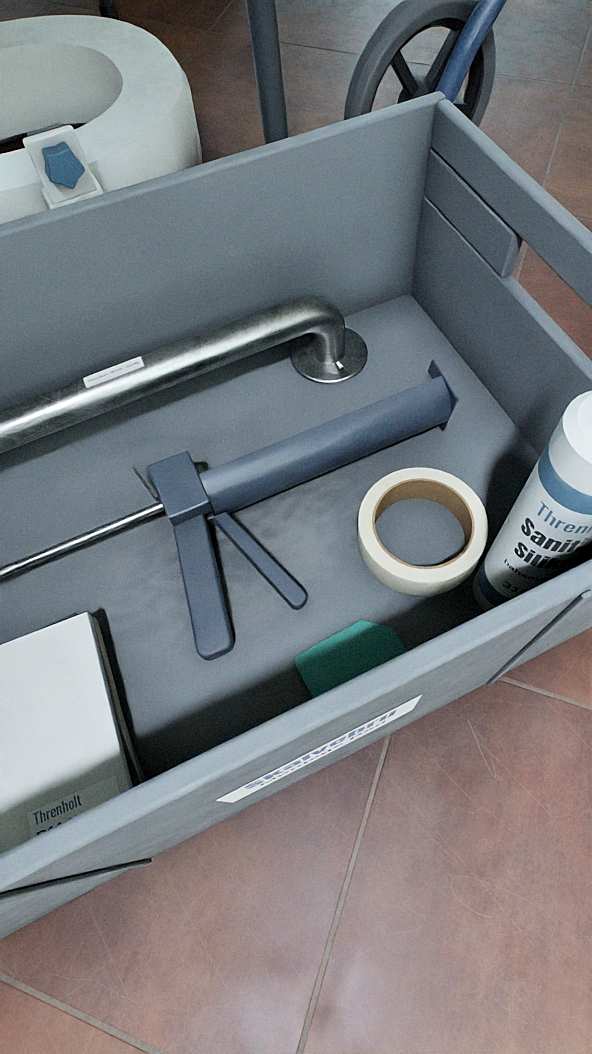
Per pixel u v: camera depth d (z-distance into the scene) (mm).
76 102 798
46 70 766
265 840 412
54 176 563
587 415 265
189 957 381
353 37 935
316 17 967
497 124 814
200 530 447
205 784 230
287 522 489
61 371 498
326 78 882
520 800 419
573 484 277
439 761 433
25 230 393
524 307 451
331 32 944
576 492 279
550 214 387
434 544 476
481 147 423
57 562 477
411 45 919
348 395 550
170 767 402
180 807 252
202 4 996
